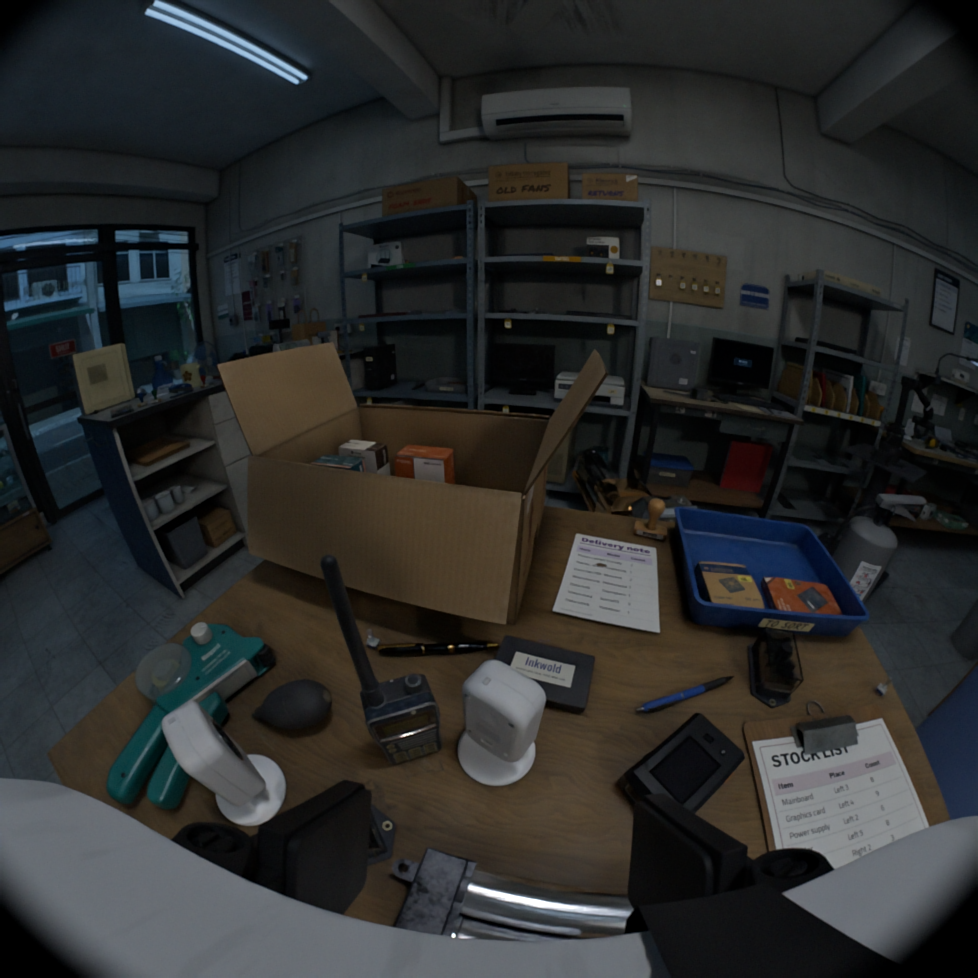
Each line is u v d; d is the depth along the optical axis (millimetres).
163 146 1544
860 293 1169
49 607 982
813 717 242
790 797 174
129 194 1692
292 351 556
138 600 1212
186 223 2395
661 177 1608
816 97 929
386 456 652
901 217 1040
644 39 1028
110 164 1308
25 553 1178
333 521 412
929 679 631
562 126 1521
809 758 201
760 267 1632
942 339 1200
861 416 1426
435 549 380
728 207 1549
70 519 1741
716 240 1666
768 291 1672
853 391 1441
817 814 147
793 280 1579
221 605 428
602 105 1359
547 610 458
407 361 2620
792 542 538
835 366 1666
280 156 2151
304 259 2506
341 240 1914
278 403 516
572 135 1639
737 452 1832
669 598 463
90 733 192
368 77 1265
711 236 1667
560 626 431
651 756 232
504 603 364
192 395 1261
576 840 193
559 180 1504
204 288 2858
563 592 488
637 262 1535
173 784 171
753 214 1508
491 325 2332
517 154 1793
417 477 632
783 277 1598
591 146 1646
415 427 696
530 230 1997
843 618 312
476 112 1714
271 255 2570
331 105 1768
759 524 557
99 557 1428
